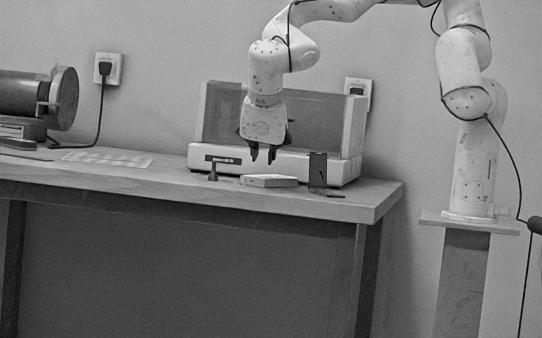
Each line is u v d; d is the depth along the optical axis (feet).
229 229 12.055
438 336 9.559
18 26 12.297
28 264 12.440
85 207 9.904
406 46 11.646
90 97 12.213
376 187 10.881
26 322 12.486
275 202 9.449
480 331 11.697
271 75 9.297
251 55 9.254
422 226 11.730
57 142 11.885
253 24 11.885
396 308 11.823
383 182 11.433
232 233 12.053
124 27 12.107
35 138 11.664
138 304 12.265
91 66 12.191
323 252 11.910
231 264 12.074
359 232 11.838
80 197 9.906
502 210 9.524
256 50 9.239
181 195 9.573
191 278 12.153
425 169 11.690
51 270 12.401
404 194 11.740
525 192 11.541
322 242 11.906
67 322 12.408
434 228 11.711
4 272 12.212
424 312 11.779
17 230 12.159
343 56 11.755
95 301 12.341
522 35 11.451
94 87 12.199
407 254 11.772
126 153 11.694
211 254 12.103
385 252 11.807
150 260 12.214
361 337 11.633
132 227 12.224
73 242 12.341
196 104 12.032
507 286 11.626
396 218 11.768
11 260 12.191
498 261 11.626
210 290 12.128
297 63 9.330
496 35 11.493
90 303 12.352
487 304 11.670
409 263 11.774
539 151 11.494
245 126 9.672
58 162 10.207
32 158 10.208
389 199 10.397
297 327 12.002
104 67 11.976
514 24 11.458
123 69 12.136
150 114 12.118
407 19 11.628
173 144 12.097
